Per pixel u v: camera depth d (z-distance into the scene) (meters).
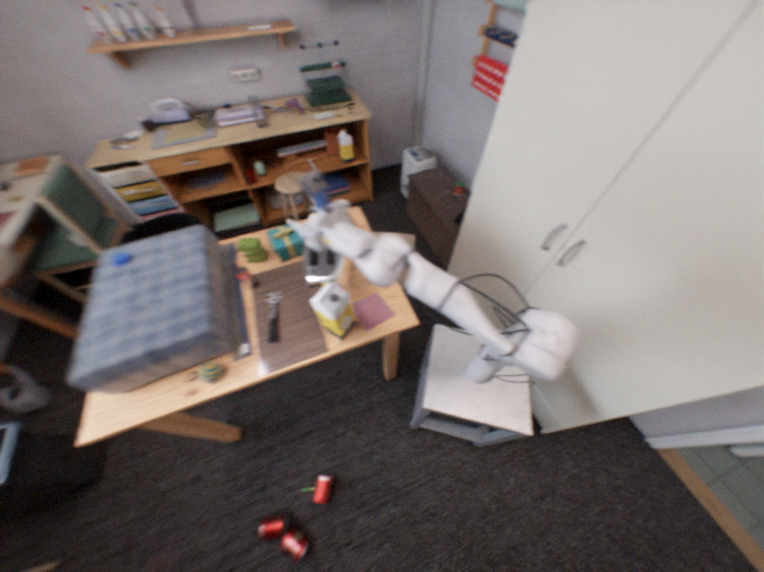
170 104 2.117
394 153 3.159
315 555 1.286
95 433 0.844
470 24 1.834
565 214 0.975
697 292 0.691
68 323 1.471
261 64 2.128
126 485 1.459
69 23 1.659
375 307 1.088
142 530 1.350
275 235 1.185
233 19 1.890
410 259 0.478
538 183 1.043
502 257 1.386
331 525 1.348
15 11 1.562
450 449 1.530
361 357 1.858
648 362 0.859
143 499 1.423
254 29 1.839
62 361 1.881
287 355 0.980
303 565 1.267
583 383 1.135
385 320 1.059
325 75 2.164
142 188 2.111
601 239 0.881
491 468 1.474
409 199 2.504
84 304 2.159
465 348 1.143
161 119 2.055
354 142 2.702
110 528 1.357
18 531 1.356
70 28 1.675
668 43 0.606
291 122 2.059
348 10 2.067
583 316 1.035
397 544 1.303
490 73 1.662
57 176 1.616
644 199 0.737
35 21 1.611
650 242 0.755
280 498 1.415
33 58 1.712
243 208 2.784
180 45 1.895
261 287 1.163
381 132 2.906
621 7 0.662
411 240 2.504
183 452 1.545
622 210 0.796
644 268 0.788
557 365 0.408
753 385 0.645
